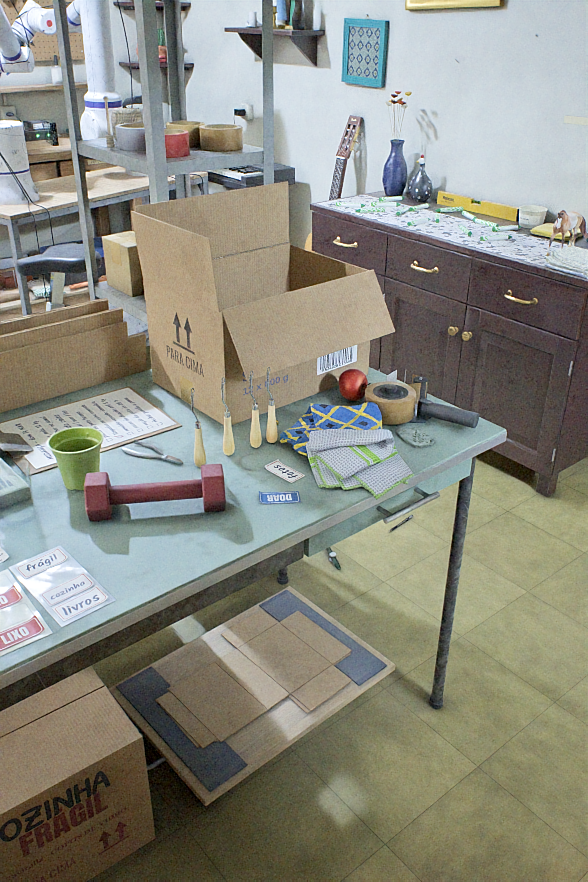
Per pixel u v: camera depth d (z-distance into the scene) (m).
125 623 1.101
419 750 1.833
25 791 1.380
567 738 1.866
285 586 2.342
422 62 3.145
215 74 4.197
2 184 3.015
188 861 1.593
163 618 1.198
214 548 1.221
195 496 1.294
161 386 1.727
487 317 2.690
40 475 1.404
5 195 3.023
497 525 2.624
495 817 1.684
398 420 1.569
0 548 1.209
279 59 3.780
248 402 1.581
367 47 3.324
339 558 2.462
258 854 1.607
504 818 1.682
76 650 1.061
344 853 1.610
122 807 1.531
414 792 1.736
